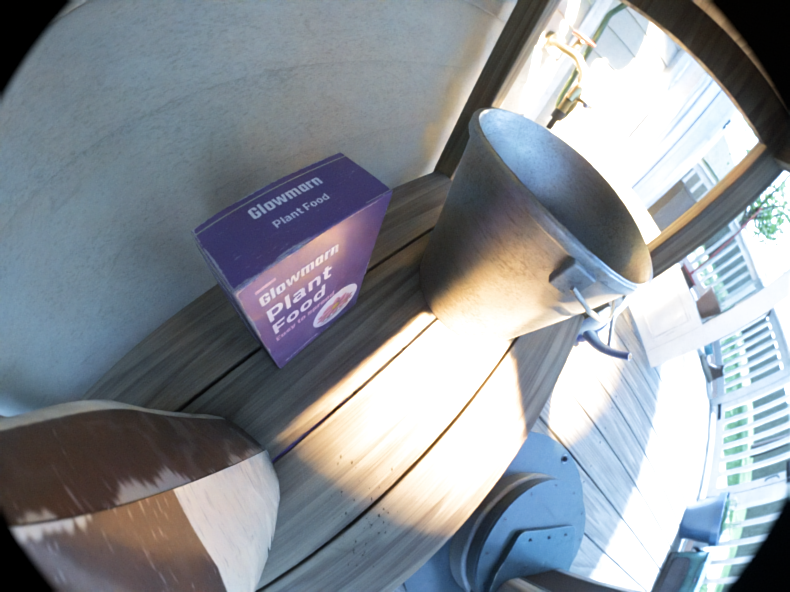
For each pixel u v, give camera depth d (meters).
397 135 0.389
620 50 0.358
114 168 0.119
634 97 0.526
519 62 0.267
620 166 0.795
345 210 0.151
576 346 0.721
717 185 0.148
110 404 0.069
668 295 0.697
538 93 0.560
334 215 0.148
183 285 0.295
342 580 0.180
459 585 0.339
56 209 0.086
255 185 0.275
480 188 0.186
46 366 0.127
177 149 0.161
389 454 0.260
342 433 0.259
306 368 0.279
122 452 0.051
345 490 0.232
